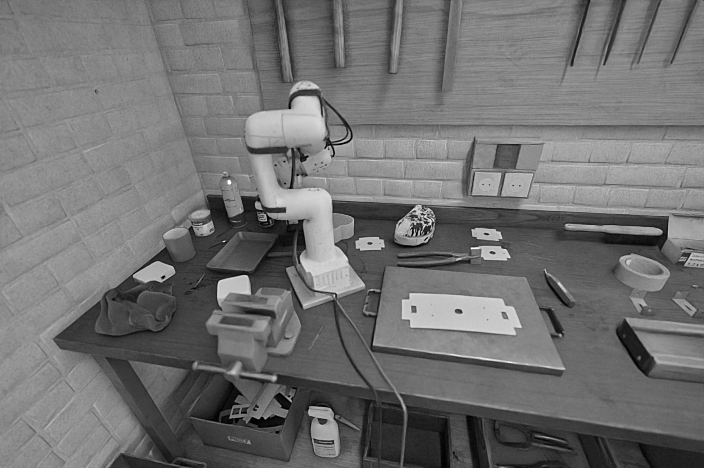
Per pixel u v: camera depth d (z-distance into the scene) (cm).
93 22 89.3
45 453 84.2
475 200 119.0
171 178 121.6
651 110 92.2
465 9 88.3
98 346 78.5
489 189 109.1
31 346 79.4
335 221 115.7
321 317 83.7
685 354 66.7
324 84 105.4
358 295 90.4
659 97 90.3
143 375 114.5
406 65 98.0
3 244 72.5
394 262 103.0
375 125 111.7
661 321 72.4
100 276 95.9
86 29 87.4
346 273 88.7
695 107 89.9
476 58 93.7
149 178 111.5
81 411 92.9
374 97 104.5
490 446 119.9
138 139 105.9
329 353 74.0
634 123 94.7
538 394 63.7
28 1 74.2
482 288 87.2
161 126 115.0
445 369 69.3
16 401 76.9
